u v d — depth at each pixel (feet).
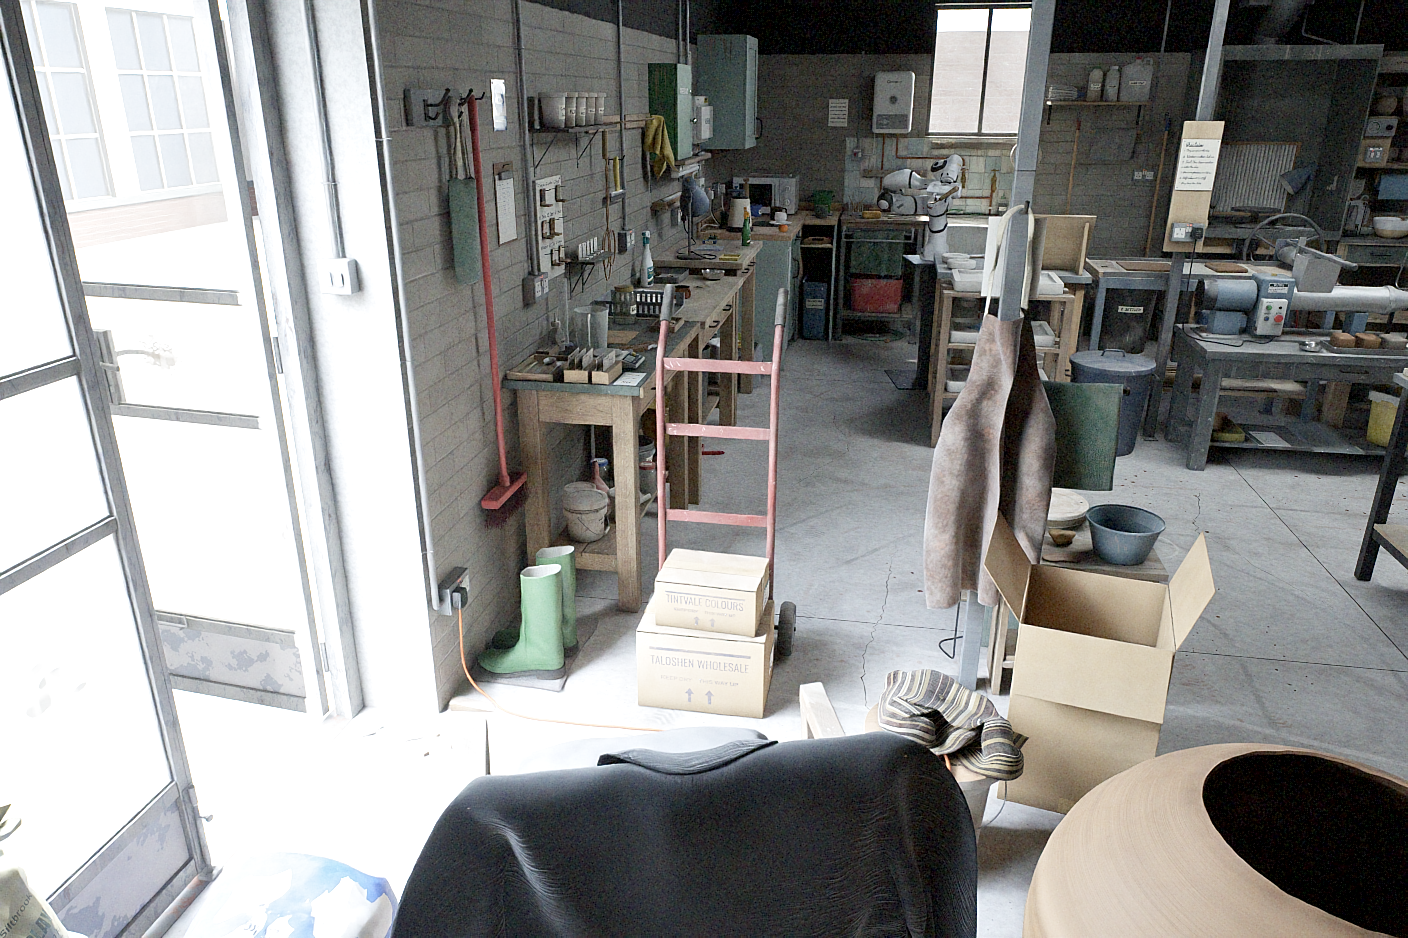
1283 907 2.966
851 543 13.316
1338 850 4.146
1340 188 20.983
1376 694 9.967
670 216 18.357
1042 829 8.121
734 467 16.038
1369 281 23.329
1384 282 23.279
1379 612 11.555
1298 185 21.801
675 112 16.144
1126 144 22.717
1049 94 22.898
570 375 10.530
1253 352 14.993
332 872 5.575
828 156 24.558
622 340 12.313
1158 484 15.365
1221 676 10.272
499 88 10.043
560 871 4.043
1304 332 16.064
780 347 9.238
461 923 4.073
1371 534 12.097
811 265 25.574
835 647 10.800
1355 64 20.675
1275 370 15.181
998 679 9.874
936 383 16.511
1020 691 7.864
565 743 6.290
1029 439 8.660
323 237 8.088
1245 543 13.337
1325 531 13.711
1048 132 23.464
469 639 10.249
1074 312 17.195
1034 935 3.557
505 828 3.965
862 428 17.936
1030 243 8.239
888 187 19.734
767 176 24.010
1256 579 12.341
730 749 4.231
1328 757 3.610
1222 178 22.590
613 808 4.026
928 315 20.337
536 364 11.182
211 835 8.038
